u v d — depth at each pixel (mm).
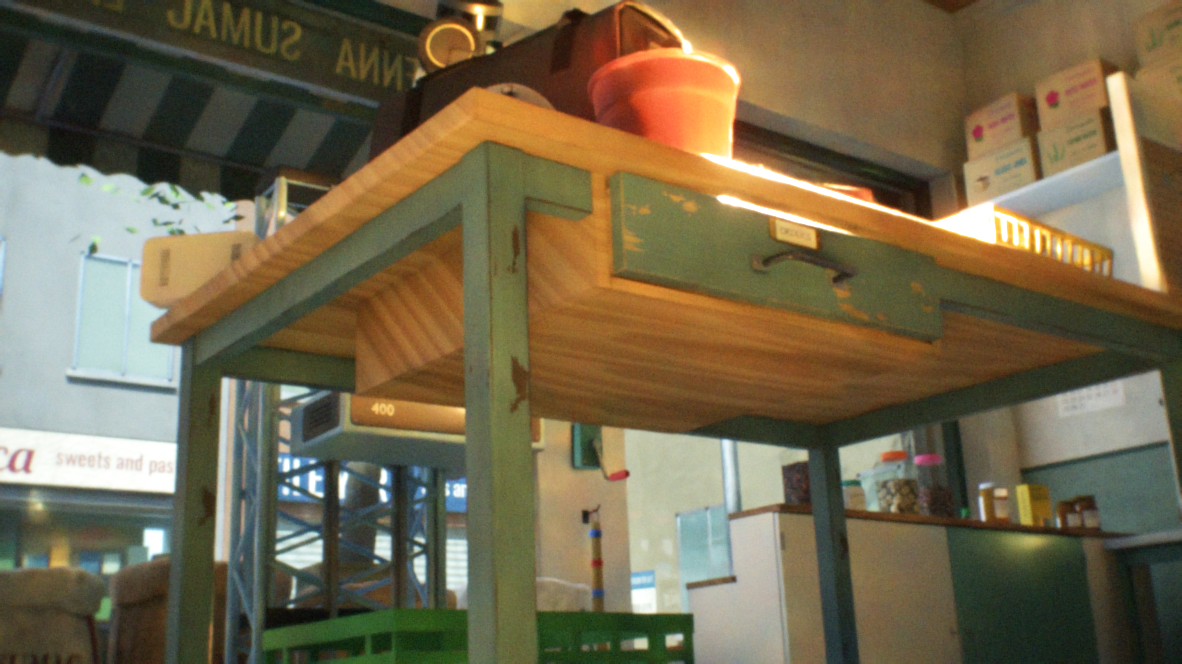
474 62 1762
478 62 1676
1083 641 4392
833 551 2162
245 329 1448
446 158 1113
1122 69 5388
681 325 1245
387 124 1746
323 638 1391
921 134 5688
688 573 14908
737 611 3715
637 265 1129
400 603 2096
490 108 1050
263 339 1460
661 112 1324
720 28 5024
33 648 2530
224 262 1536
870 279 1326
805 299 1256
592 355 1334
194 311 1490
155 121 5396
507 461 1010
